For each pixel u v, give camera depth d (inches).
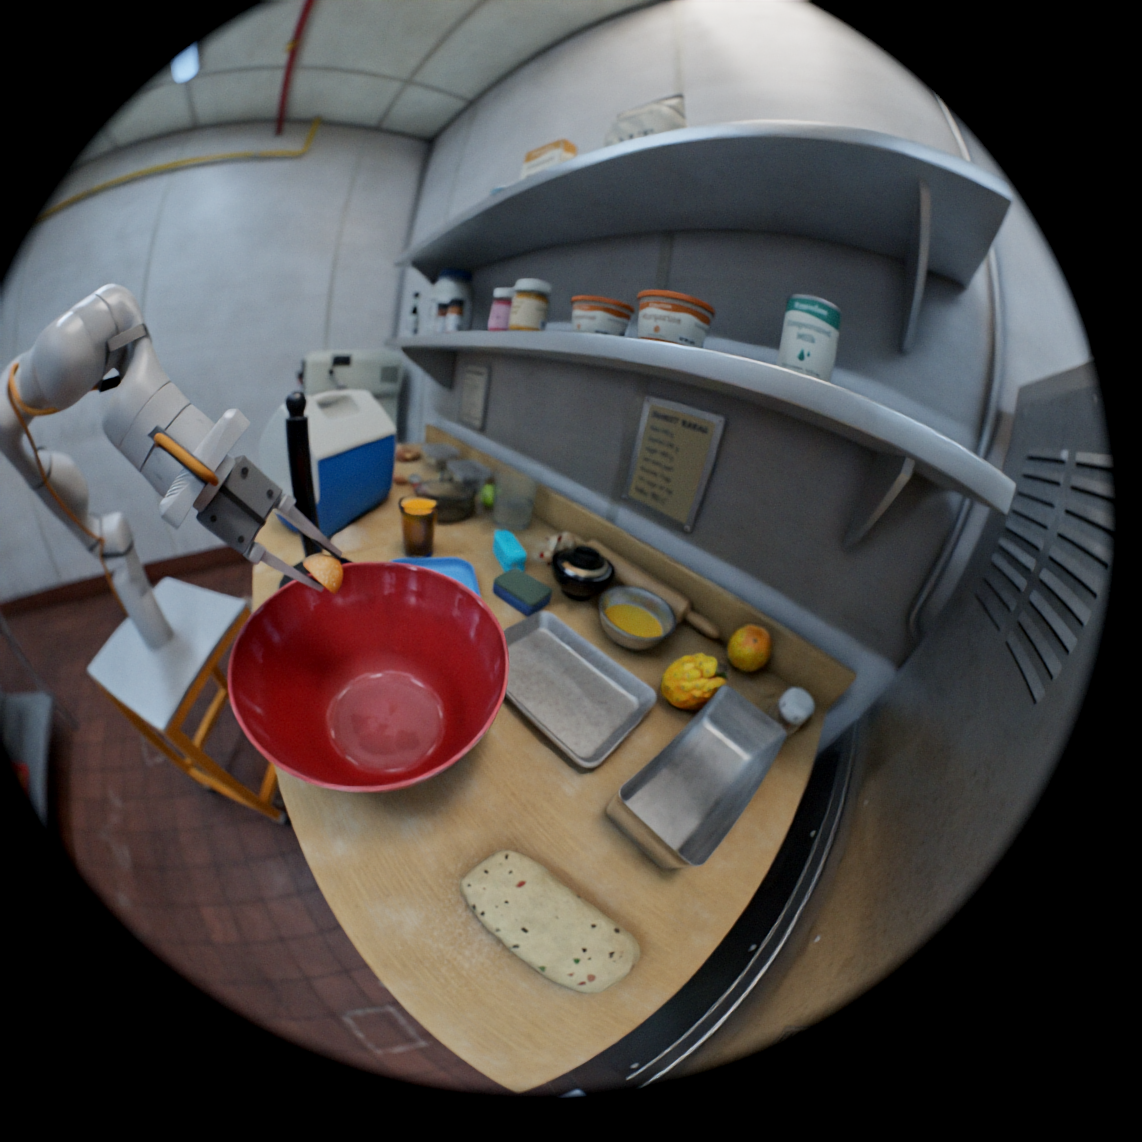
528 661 18.50
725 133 6.52
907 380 10.07
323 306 56.38
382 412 30.06
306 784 8.93
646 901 6.43
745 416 19.72
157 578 48.04
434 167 46.21
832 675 14.77
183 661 15.99
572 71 16.34
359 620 15.36
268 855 16.92
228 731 30.06
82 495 6.94
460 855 8.14
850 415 7.88
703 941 4.02
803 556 17.90
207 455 5.50
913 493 11.14
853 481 14.50
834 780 10.17
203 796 18.62
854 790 7.65
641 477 27.29
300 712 10.82
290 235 42.16
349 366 52.79
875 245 7.87
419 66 17.69
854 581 14.96
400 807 9.50
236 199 28.06
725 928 4.32
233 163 21.14
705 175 10.51
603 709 15.91
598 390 29.36
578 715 15.43
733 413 20.38
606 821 10.13
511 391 39.22
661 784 11.77
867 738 10.00
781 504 18.80
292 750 8.15
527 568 27.39
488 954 4.24
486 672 13.11
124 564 12.08
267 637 10.75
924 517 10.61
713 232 16.91
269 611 11.16
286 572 9.74
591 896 6.86
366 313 63.82
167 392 5.00
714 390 19.76
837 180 5.36
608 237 23.93
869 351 11.66
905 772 4.89
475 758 12.49
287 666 11.46
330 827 7.62
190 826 13.20
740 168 8.59
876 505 9.95
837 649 15.88
